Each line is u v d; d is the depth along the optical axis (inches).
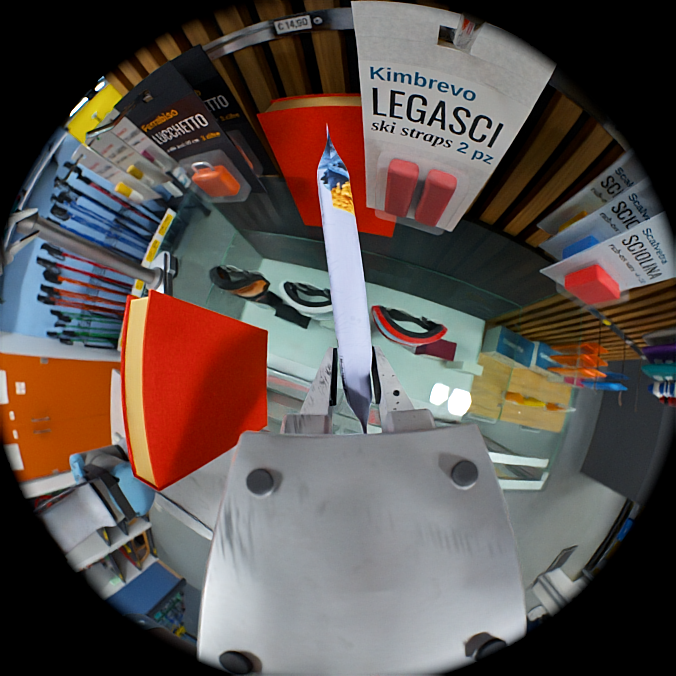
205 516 12.35
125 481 6.67
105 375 40.52
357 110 4.46
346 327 3.61
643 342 8.65
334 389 3.54
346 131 5.45
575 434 39.39
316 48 3.58
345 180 3.33
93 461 6.71
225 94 3.42
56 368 23.01
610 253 2.88
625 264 2.58
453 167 4.13
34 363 15.79
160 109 2.62
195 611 42.20
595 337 16.17
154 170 7.61
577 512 32.55
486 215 11.38
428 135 3.43
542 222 6.32
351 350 3.66
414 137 3.65
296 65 4.61
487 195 10.40
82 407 31.59
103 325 47.62
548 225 6.21
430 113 2.77
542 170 6.12
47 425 18.02
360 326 3.61
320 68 4.78
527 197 8.38
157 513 51.91
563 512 34.70
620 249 2.39
